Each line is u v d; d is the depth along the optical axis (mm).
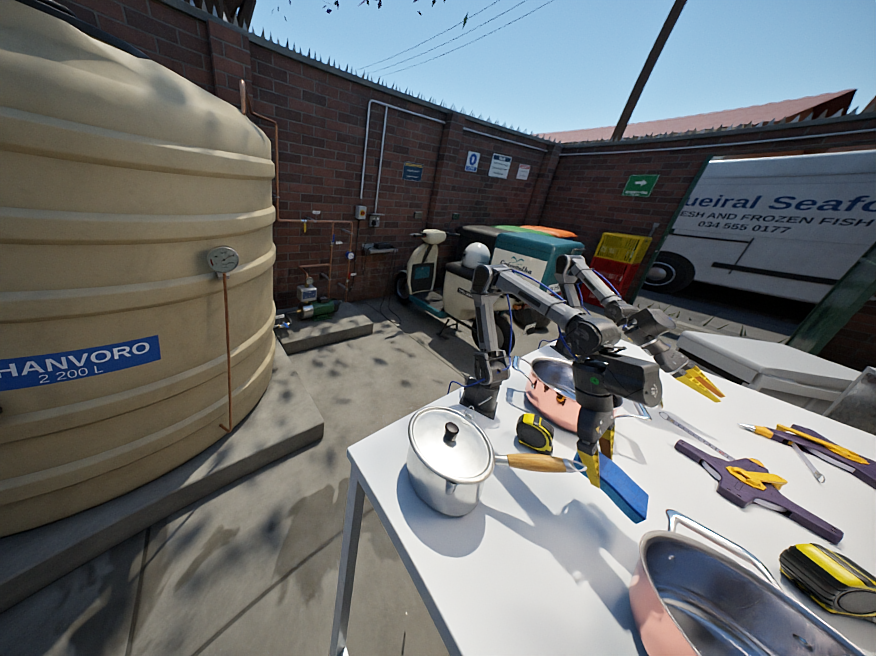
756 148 3642
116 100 876
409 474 624
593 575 550
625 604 528
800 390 1923
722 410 1043
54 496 1147
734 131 3722
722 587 525
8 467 1070
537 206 5007
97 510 1217
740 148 3712
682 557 532
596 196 4709
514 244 2160
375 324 3051
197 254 1133
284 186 2637
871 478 870
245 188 1265
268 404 1726
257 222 1360
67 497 1163
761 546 665
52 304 928
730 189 4873
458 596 491
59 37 839
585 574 548
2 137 792
